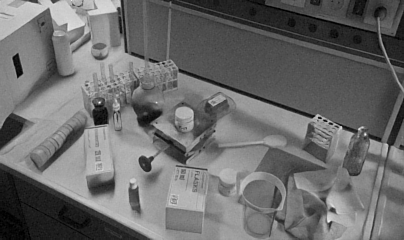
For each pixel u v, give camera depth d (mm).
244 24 1587
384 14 1305
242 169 1427
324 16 1423
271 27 1540
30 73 1664
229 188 1311
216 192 1346
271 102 1713
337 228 1236
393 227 1279
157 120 1469
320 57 1512
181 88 1768
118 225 1259
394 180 1423
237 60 1686
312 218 1258
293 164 1455
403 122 1482
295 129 1598
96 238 1429
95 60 1901
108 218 1266
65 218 1383
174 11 1716
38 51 1682
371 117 1536
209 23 1663
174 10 1713
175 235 1220
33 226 1615
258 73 1669
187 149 1386
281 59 1590
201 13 1652
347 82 1512
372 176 1432
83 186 1345
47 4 1906
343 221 1283
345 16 1383
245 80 1716
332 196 1334
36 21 1635
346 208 1317
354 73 1483
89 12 1889
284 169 1435
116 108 1491
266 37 1574
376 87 1471
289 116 1655
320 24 1450
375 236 1248
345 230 1261
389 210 1327
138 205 1296
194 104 1689
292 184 1379
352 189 1360
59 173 1383
